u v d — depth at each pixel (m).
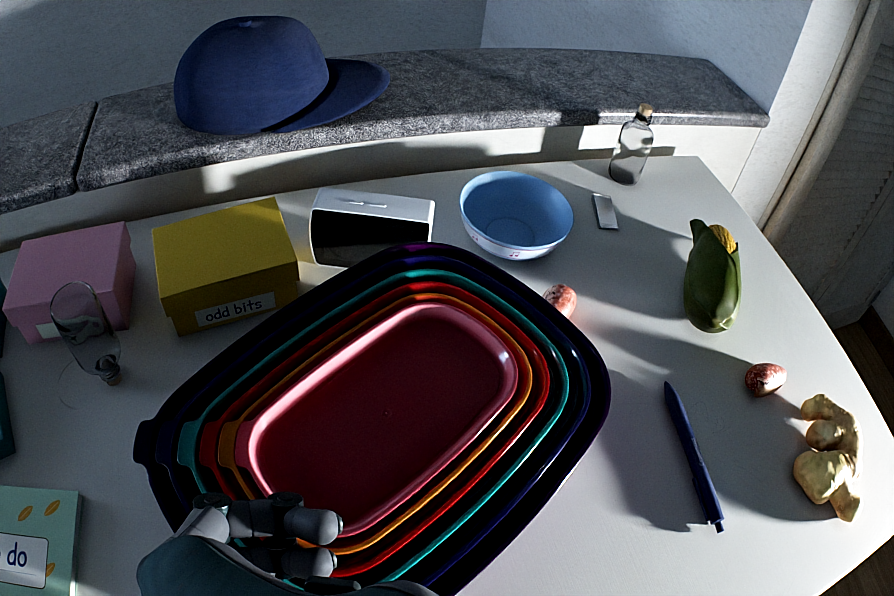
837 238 1.050
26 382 0.421
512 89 0.647
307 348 0.368
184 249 0.456
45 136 0.549
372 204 0.482
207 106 0.527
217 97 0.520
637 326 0.515
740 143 0.759
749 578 0.367
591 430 0.356
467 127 0.611
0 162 0.519
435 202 0.596
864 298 1.417
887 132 0.800
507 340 0.383
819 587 0.358
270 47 0.515
